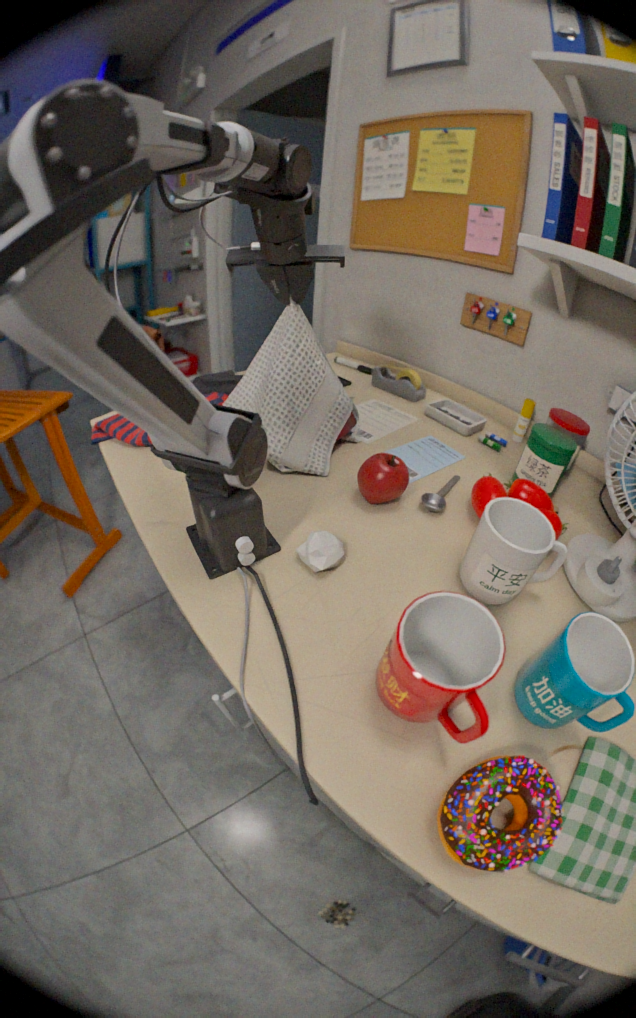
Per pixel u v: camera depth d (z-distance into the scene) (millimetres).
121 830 558
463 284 626
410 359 841
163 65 631
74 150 50
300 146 189
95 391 175
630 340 415
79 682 893
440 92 323
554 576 383
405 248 661
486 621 235
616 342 440
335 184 684
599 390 512
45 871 344
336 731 247
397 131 460
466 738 200
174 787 708
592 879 105
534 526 336
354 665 295
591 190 222
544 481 471
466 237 545
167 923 354
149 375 180
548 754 218
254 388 518
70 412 2431
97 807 591
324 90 951
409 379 733
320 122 1142
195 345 1818
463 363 732
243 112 790
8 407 890
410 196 568
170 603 1199
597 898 87
